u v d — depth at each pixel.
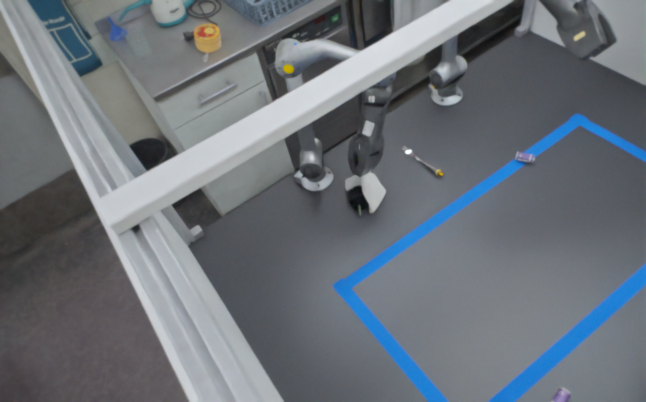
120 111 2.356
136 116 2.423
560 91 1.541
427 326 1.121
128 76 2.203
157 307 0.341
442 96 1.577
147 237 0.383
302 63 1.076
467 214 1.299
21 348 2.180
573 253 1.181
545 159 1.377
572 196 1.285
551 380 1.008
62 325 2.224
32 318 2.274
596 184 1.297
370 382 1.062
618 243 1.179
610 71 1.564
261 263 1.302
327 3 1.940
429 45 0.472
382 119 1.201
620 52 1.509
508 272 1.175
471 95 1.594
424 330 1.116
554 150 1.393
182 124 1.894
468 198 1.332
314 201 1.411
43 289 2.372
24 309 2.314
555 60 1.638
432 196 1.356
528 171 1.360
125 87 2.297
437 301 1.156
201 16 2.030
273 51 1.969
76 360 2.101
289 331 1.166
